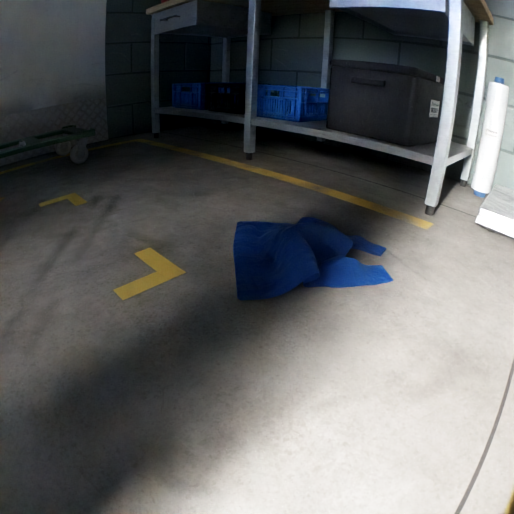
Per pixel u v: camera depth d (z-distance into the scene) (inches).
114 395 16.67
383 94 42.75
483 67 46.01
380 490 12.36
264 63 83.29
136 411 15.94
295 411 16.64
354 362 19.81
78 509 10.49
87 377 17.50
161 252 30.82
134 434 14.68
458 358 19.72
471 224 40.78
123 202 41.88
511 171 51.72
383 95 42.81
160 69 85.90
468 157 54.79
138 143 77.26
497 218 36.39
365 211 42.04
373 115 45.11
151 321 22.41
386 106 43.13
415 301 25.44
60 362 18.18
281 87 55.82
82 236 33.13
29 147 50.48
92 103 76.02
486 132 47.19
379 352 20.54
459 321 23.14
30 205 41.09
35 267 27.36
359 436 15.16
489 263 31.38
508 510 9.79
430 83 42.14
